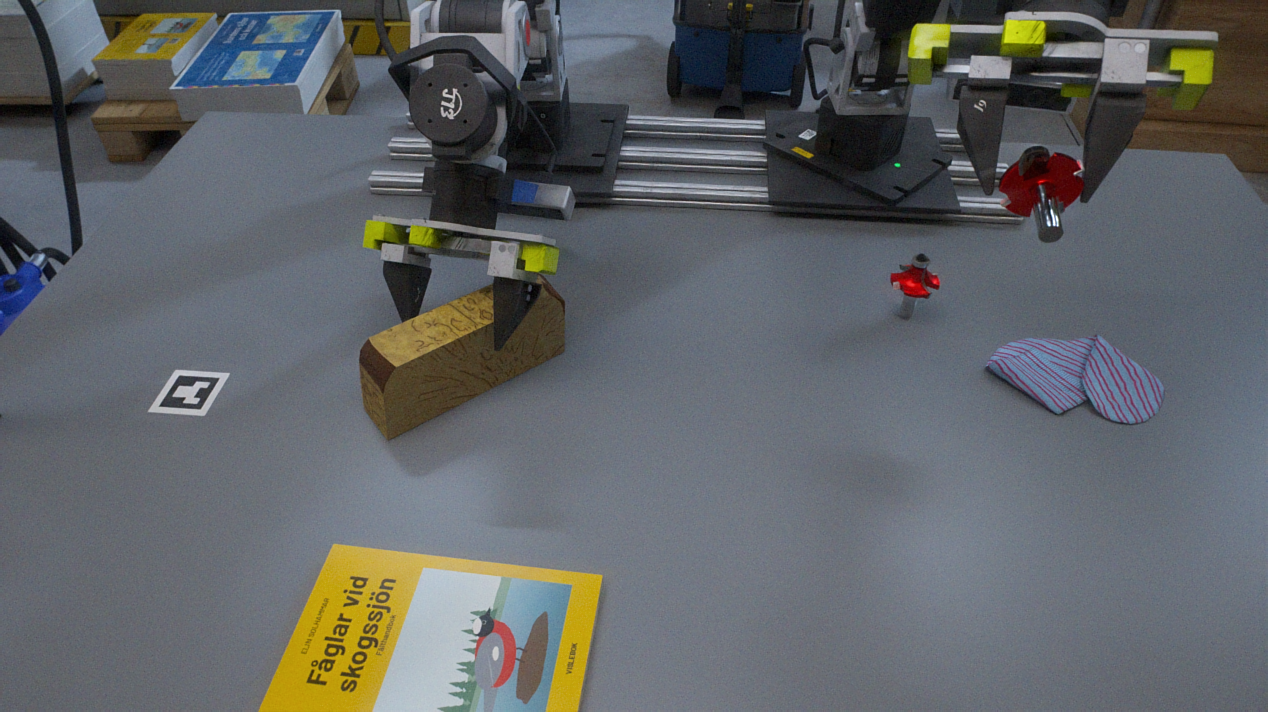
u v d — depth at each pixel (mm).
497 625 577
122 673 563
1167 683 557
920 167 953
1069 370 767
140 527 648
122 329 813
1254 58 2231
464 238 686
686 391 752
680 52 2579
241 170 1020
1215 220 942
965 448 704
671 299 843
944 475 684
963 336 803
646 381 761
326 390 754
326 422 727
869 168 945
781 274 871
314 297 847
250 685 558
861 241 912
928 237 917
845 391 752
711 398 746
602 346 794
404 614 583
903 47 854
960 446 706
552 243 680
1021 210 496
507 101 643
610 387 756
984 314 826
